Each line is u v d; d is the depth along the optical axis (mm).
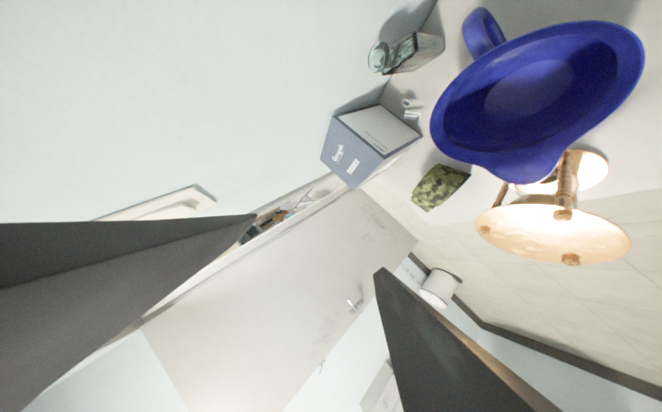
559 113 144
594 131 148
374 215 1604
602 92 115
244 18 93
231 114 138
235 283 1052
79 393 850
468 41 111
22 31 60
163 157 135
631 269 680
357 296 1201
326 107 210
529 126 161
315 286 1162
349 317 1122
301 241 1294
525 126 164
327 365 1179
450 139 160
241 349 911
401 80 231
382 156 205
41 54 66
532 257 132
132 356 953
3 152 82
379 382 1171
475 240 1134
